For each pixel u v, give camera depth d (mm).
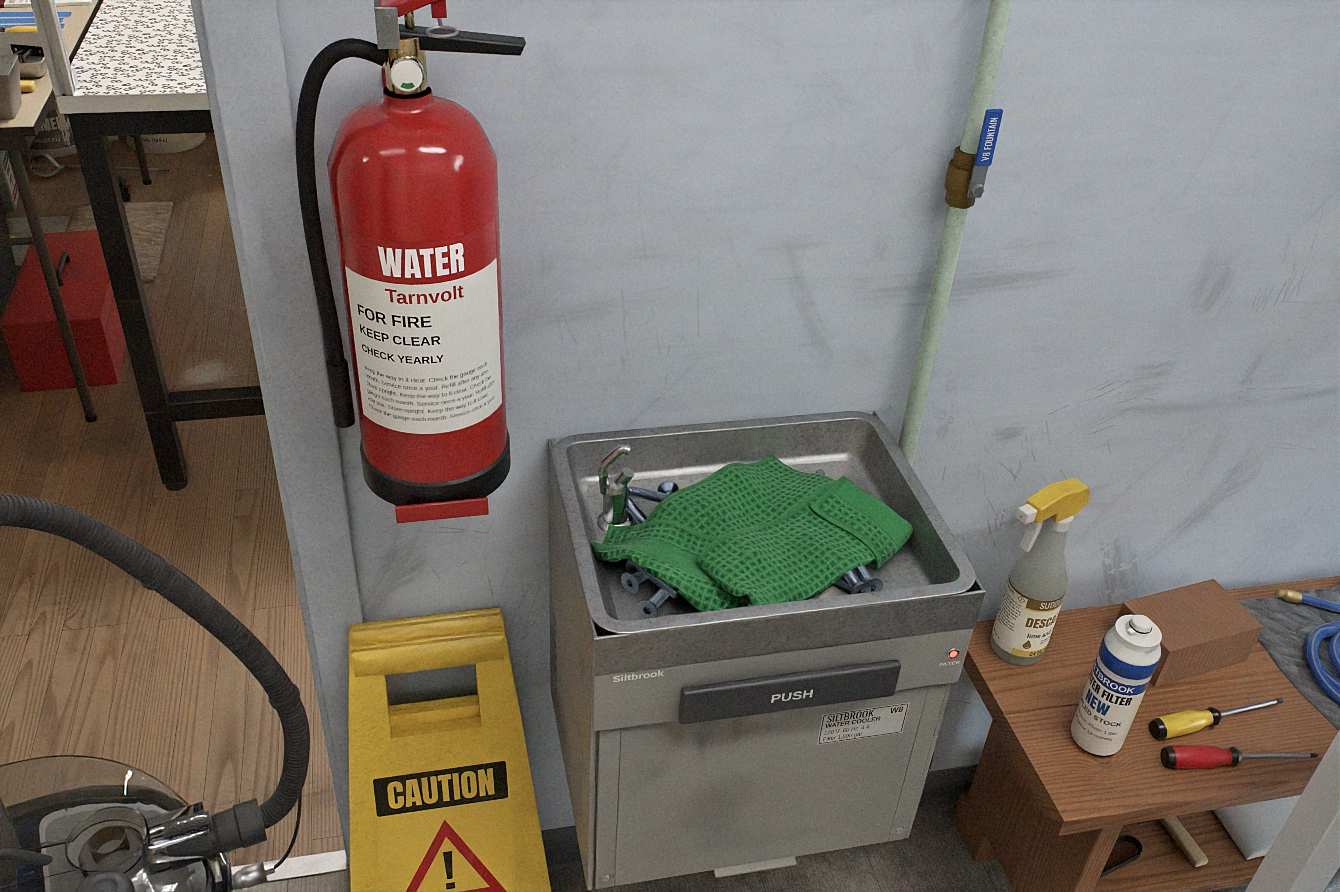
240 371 2939
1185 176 1351
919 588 1199
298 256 1167
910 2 1160
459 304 1064
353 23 1061
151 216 3557
